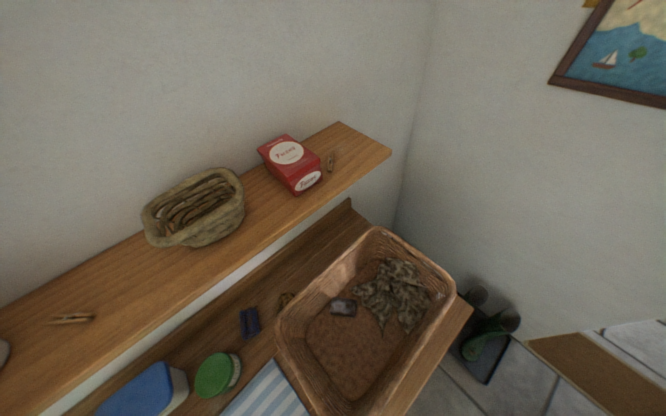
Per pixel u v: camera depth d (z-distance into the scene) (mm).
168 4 306
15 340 326
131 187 395
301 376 471
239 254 388
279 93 488
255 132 500
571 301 906
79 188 348
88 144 328
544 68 573
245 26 379
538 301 1041
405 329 656
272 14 396
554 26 519
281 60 452
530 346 1315
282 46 438
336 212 934
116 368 605
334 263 631
